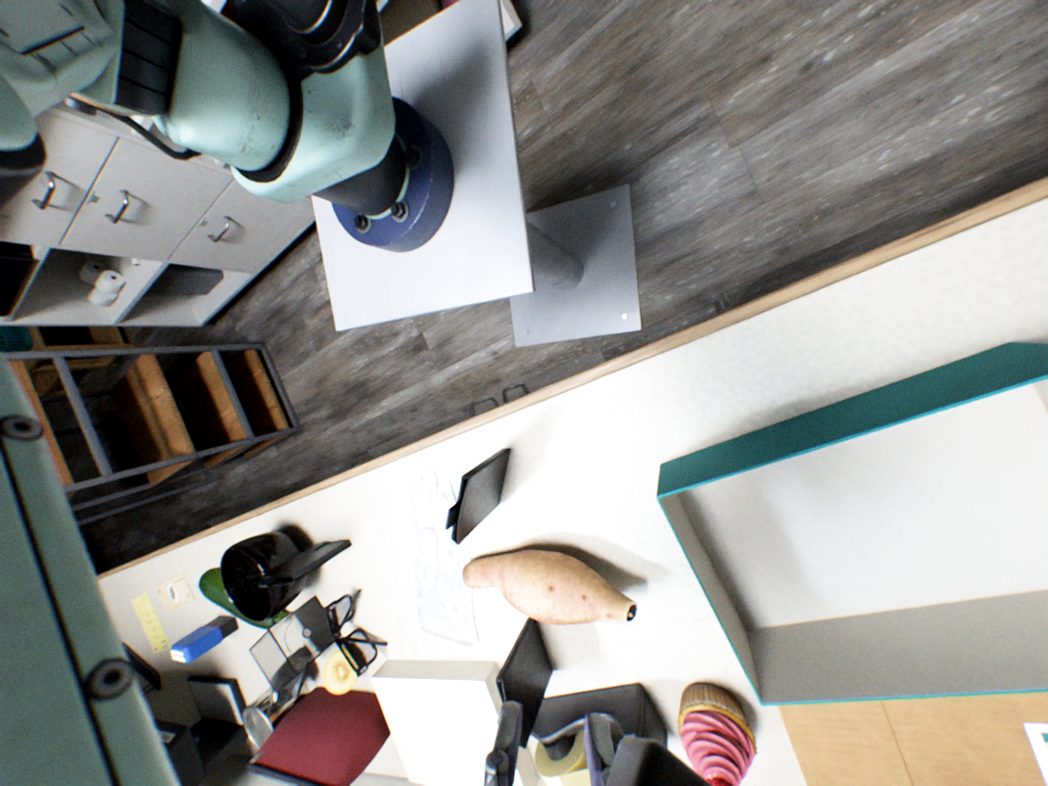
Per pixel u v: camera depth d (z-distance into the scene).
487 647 0.461
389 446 1.704
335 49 0.273
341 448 1.835
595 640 0.398
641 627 0.374
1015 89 0.801
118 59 0.194
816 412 0.280
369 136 0.297
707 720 0.322
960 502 0.261
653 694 0.381
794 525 0.304
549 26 1.151
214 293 1.870
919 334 0.257
